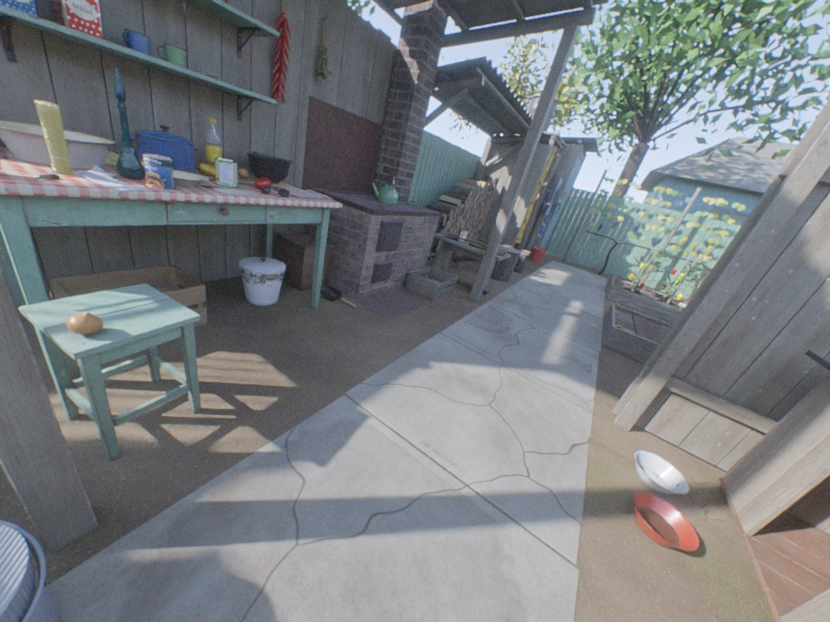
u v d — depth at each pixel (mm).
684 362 1545
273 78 1876
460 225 4398
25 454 604
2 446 570
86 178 1043
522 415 1614
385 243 2390
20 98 1182
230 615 707
